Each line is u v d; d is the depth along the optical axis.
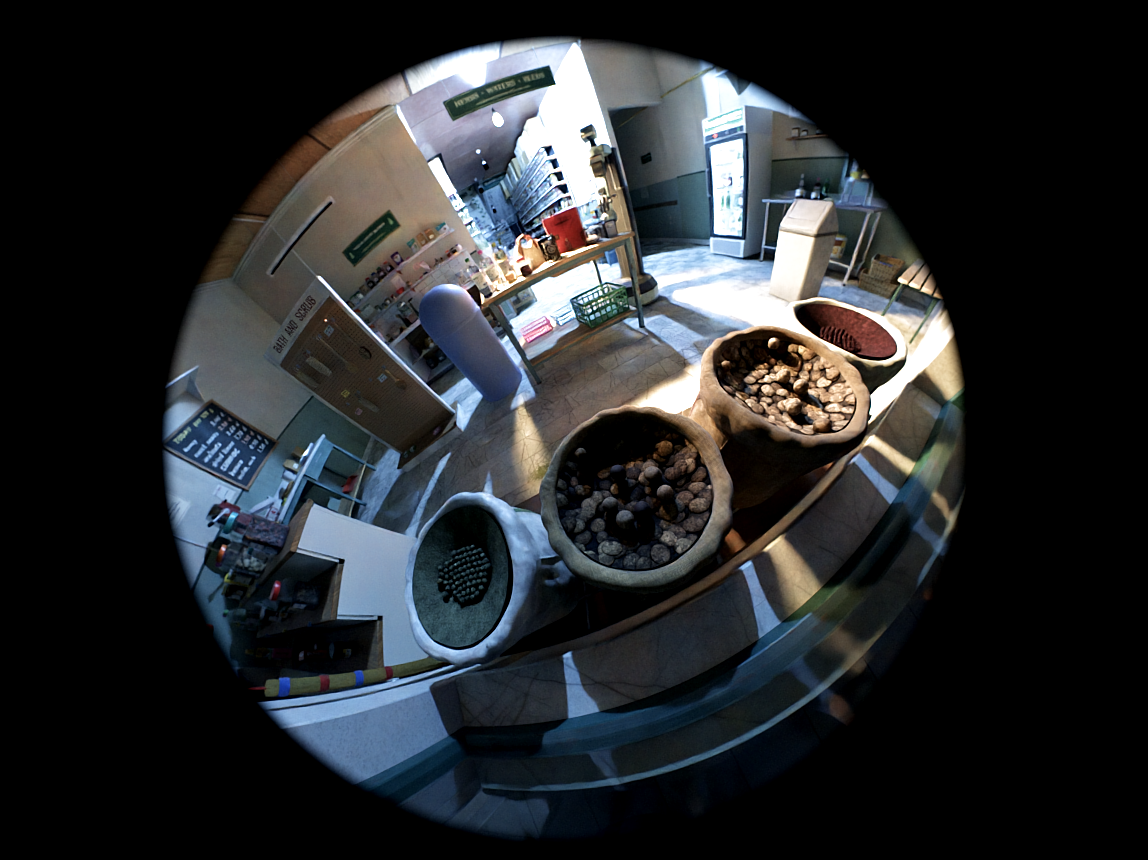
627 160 2.460
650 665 0.296
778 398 0.347
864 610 0.164
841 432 0.214
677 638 0.309
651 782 0.272
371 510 1.806
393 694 0.268
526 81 0.843
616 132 2.063
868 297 0.864
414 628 0.322
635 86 0.989
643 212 3.242
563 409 1.475
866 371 0.265
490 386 1.734
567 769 0.198
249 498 0.949
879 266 0.663
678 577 0.260
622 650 0.332
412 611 0.354
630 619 0.636
